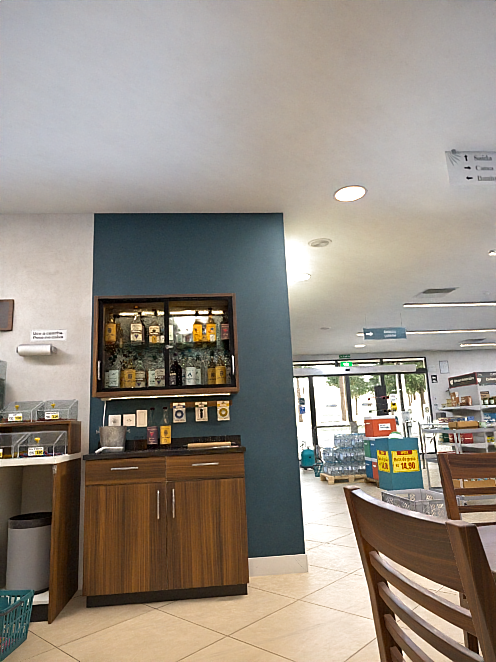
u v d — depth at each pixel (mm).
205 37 2074
